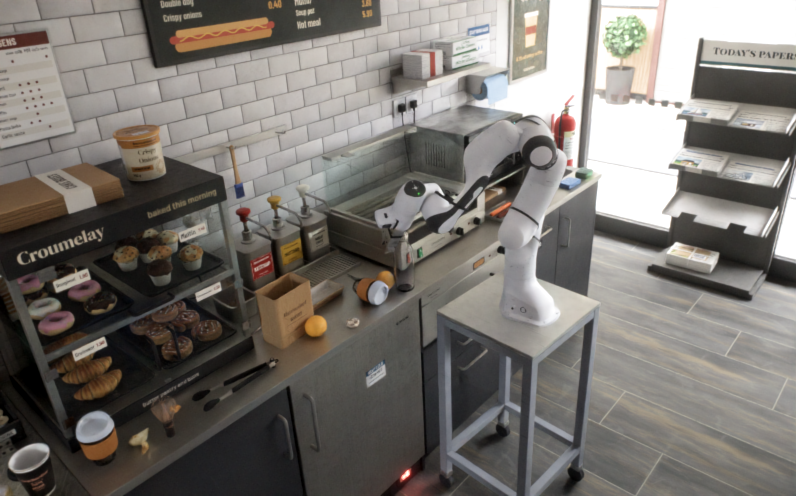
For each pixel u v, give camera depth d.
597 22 4.287
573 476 2.655
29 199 1.535
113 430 1.594
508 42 3.607
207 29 2.132
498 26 3.489
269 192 2.546
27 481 1.476
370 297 2.197
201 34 2.120
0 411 1.717
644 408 3.037
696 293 3.956
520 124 1.947
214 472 1.780
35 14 1.746
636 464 2.724
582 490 2.612
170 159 1.942
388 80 2.907
